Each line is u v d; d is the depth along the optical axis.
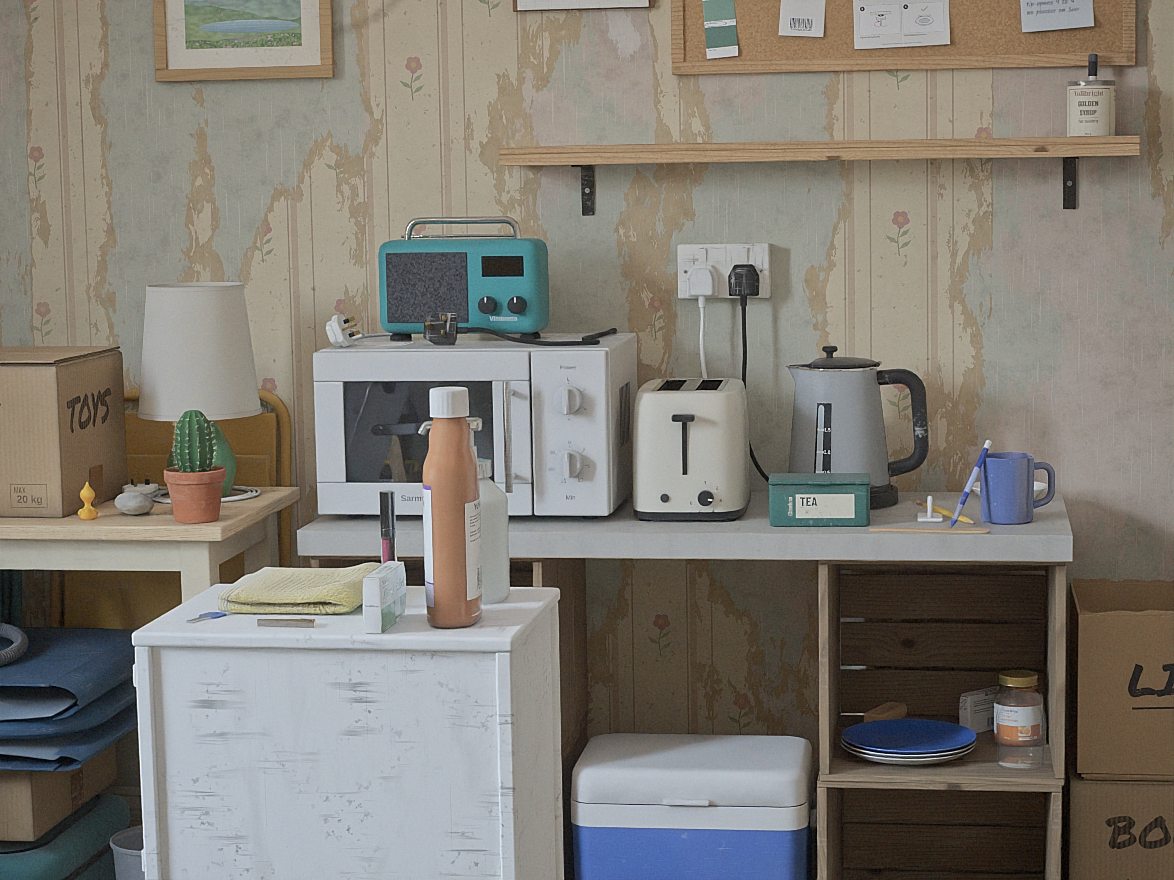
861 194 3.874
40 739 3.675
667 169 3.918
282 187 4.023
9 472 3.628
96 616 4.085
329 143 4.001
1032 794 3.898
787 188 3.891
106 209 4.076
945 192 3.852
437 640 2.307
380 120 3.983
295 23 3.969
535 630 2.457
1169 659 3.609
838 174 3.876
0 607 4.119
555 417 3.591
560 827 2.574
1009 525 3.527
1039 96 3.810
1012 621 3.921
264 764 2.359
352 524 3.656
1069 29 3.779
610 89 3.916
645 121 3.914
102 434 3.768
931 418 3.901
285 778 2.357
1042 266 3.843
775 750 3.751
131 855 3.664
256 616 2.426
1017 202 3.836
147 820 2.379
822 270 3.899
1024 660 3.875
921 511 3.678
